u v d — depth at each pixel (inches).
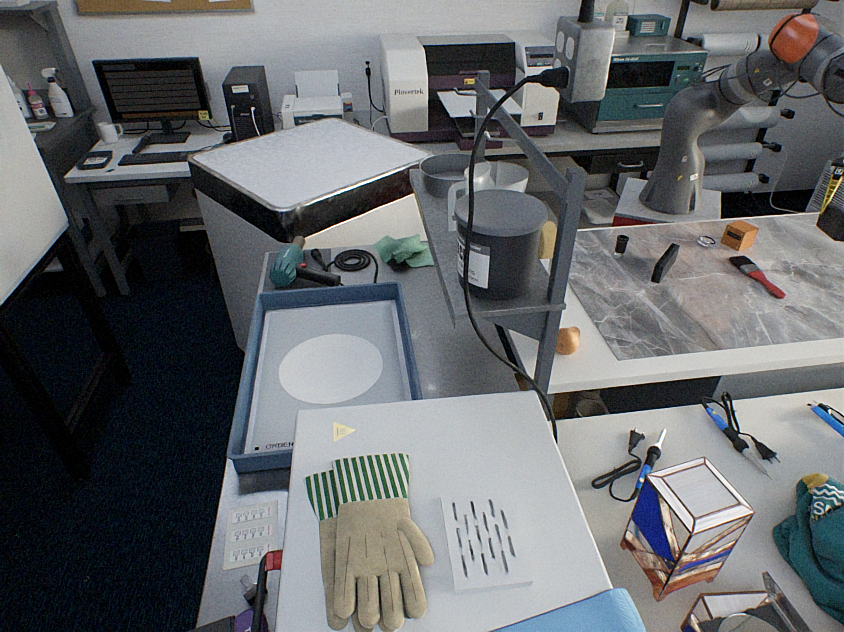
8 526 78.14
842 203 134.02
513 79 113.84
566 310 59.96
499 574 27.78
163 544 75.88
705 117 75.85
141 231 128.22
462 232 34.79
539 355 39.18
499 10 123.61
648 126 117.37
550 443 35.14
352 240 81.56
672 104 77.35
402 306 56.94
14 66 116.58
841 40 57.14
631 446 48.18
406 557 28.00
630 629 25.90
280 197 74.12
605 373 51.86
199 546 75.63
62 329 114.61
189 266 134.60
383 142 91.33
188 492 82.62
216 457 87.86
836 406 52.66
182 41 118.30
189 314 118.73
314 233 76.54
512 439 35.41
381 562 27.75
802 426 50.65
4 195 68.56
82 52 116.85
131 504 80.98
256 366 52.52
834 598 36.84
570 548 29.39
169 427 92.95
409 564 27.65
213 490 82.89
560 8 125.18
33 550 75.21
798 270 66.26
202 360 106.67
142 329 114.55
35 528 77.88
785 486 45.42
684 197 82.44
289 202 72.86
